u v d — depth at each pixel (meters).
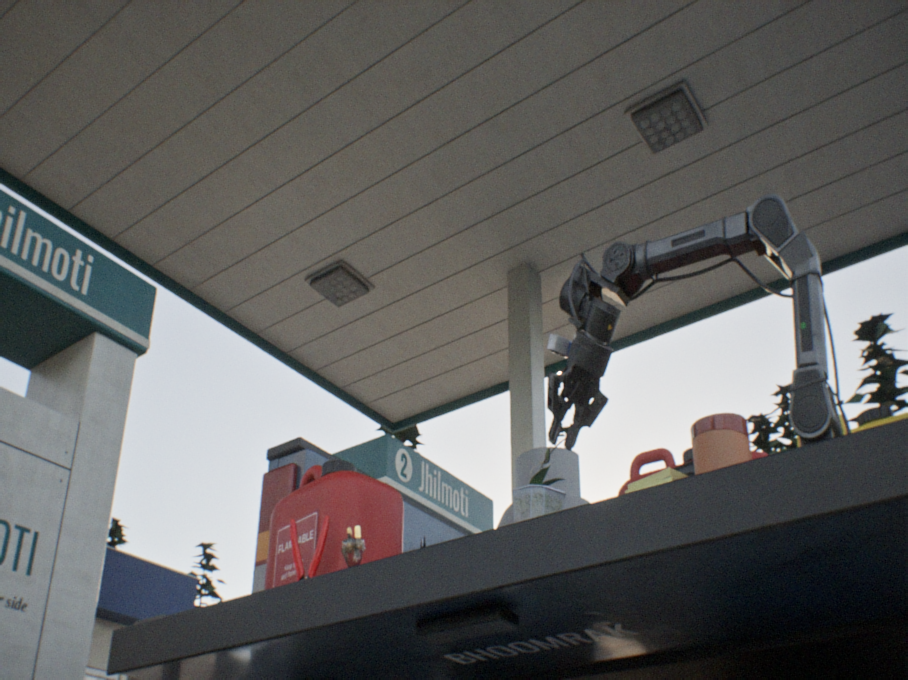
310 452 2.292
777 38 5.380
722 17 5.257
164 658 1.574
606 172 6.375
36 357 3.659
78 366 3.476
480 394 9.077
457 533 2.782
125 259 7.145
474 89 5.738
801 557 1.087
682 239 1.501
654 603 1.257
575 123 5.978
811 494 0.972
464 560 1.235
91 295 3.459
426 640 1.445
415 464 5.036
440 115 5.929
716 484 1.043
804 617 1.313
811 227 6.860
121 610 8.735
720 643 1.447
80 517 3.247
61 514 3.186
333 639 1.444
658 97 5.735
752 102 5.809
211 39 5.427
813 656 1.469
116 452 3.434
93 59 5.566
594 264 7.290
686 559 1.096
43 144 6.195
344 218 6.829
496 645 1.469
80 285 3.427
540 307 7.283
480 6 5.208
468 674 1.657
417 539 2.599
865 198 6.585
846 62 5.528
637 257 1.539
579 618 1.326
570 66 5.573
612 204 6.665
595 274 1.584
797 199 6.600
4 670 2.900
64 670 3.070
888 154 6.199
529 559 1.170
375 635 1.420
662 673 1.585
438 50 5.479
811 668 1.543
